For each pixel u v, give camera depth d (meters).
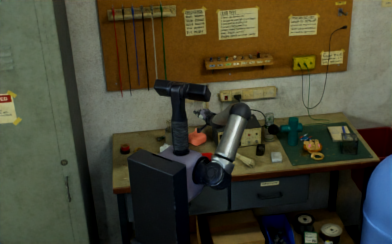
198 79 3.054
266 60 2.979
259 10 2.930
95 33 2.879
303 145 2.899
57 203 2.754
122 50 2.920
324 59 3.106
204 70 3.035
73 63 2.896
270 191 2.824
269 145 2.979
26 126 2.551
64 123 2.571
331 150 2.912
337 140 2.987
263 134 3.084
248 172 2.758
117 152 2.961
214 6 2.886
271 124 2.927
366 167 2.882
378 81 3.239
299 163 2.812
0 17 2.320
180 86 2.201
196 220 3.273
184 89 2.198
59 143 2.612
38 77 2.456
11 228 2.780
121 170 2.807
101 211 3.363
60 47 2.433
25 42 2.380
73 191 2.737
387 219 2.522
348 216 3.651
